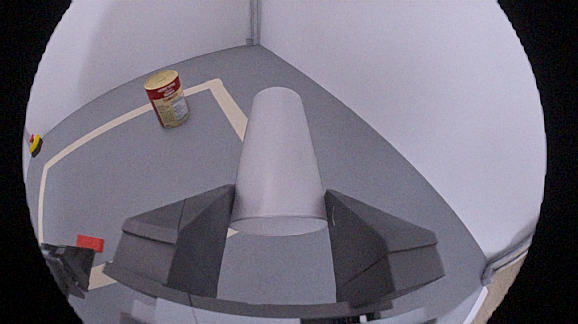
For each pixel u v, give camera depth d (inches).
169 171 13.26
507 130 6.57
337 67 18.31
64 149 13.47
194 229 2.73
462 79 8.59
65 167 12.05
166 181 12.70
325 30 17.20
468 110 9.00
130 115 17.20
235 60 25.24
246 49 28.08
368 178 13.95
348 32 15.06
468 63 7.70
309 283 9.30
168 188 12.37
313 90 20.98
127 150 14.20
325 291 9.01
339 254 4.07
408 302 8.17
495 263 7.35
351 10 13.51
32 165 10.72
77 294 4.01
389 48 12.52
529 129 4.72
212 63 24.61
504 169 7.32
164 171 13.22
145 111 17.63
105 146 14.29
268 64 24.63
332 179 13.75
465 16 6.16
